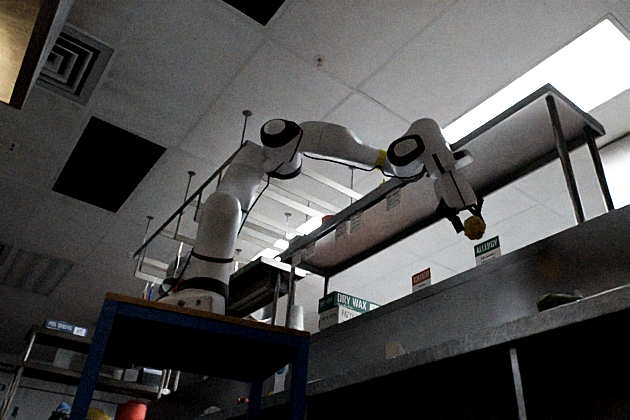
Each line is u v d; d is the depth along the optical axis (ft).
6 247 16.411
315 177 10.565
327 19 8.699
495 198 12.842
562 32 8.681
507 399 4.394
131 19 8.884
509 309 4.739
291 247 8.243
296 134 5.218
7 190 13.638
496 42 8.916
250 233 14.921
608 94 9.795
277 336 3.946
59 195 13.717
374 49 9.175
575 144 5.866
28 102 10.763
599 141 10.905
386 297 18.278
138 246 15.943
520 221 13.678
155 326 3.990
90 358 3.340
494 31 8.730
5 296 19.995
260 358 4.561
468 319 5.081
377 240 8.081
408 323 5.742
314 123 5.364
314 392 5.072
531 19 8.499
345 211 7.313
